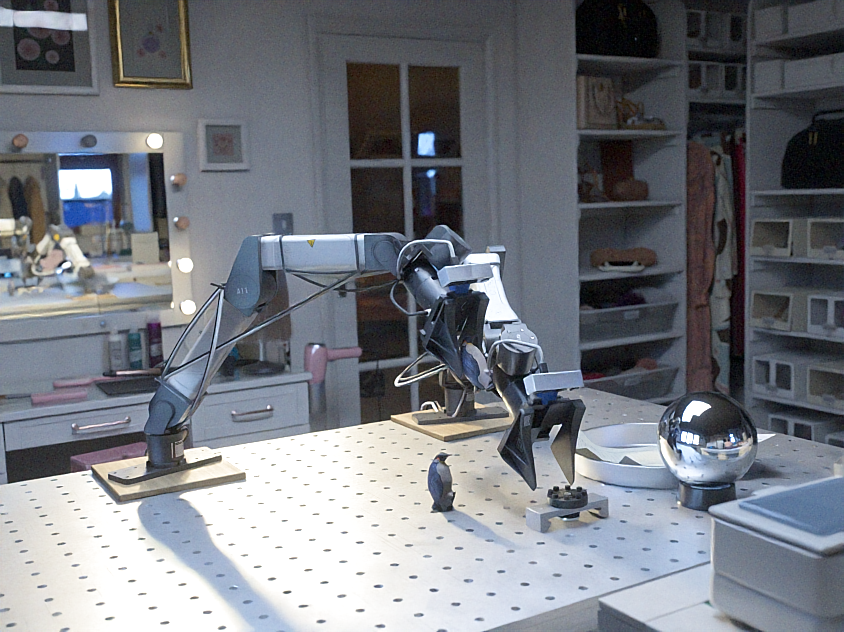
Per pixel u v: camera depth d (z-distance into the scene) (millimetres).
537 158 4166
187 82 3482
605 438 1818
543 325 4234
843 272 4291
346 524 1438
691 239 4312
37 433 2891
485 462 1744
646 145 4446
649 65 4225
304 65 3729
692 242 4311
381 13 3881
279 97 3688
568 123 3970
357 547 1342
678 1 4227
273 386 3269
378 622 1104
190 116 3517
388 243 1558
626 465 1557
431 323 1512
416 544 1347
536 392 1411
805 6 3863
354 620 1111
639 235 4562
